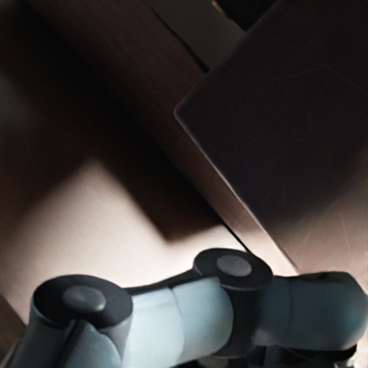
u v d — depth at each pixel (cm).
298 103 29.7
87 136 54.5
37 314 11.2
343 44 28.5
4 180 45.5
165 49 55.9
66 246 44.7
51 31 62.6
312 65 29.2
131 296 12.0
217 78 31.2
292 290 13.3
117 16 57.5
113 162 54.1
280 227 30.7
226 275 13.1
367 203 28.9
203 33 45.5
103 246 46.7
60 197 47.6
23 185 46.3
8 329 32.5
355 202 29.1
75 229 46.3
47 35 61.7
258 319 13.1
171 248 50.9
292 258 30.7
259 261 13.7
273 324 13.1
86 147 53.4
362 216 29.0
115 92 58.5
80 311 11.4
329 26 28.6
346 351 14.9
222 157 31.6
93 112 57.4
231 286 12.8
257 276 13.2
